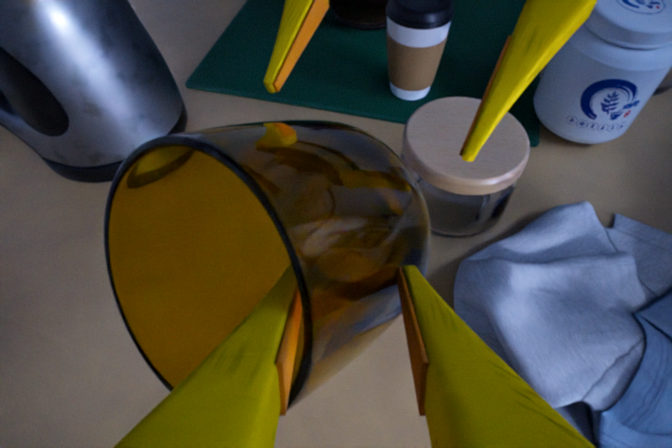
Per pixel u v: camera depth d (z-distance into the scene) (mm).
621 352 316
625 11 379
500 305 327
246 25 605
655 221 414
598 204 426
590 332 326
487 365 79
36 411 323
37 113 383
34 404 326
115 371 339
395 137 481
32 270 392
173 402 71
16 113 407
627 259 371
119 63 384
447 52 564
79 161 425
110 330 358
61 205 433
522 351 313
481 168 342
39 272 390
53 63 353
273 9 628
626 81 394
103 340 354
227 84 532
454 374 76
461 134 364
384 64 550
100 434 314
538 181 443
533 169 453
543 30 154
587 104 422
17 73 354
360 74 539
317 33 592
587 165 455
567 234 391
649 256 388
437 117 376
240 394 72
